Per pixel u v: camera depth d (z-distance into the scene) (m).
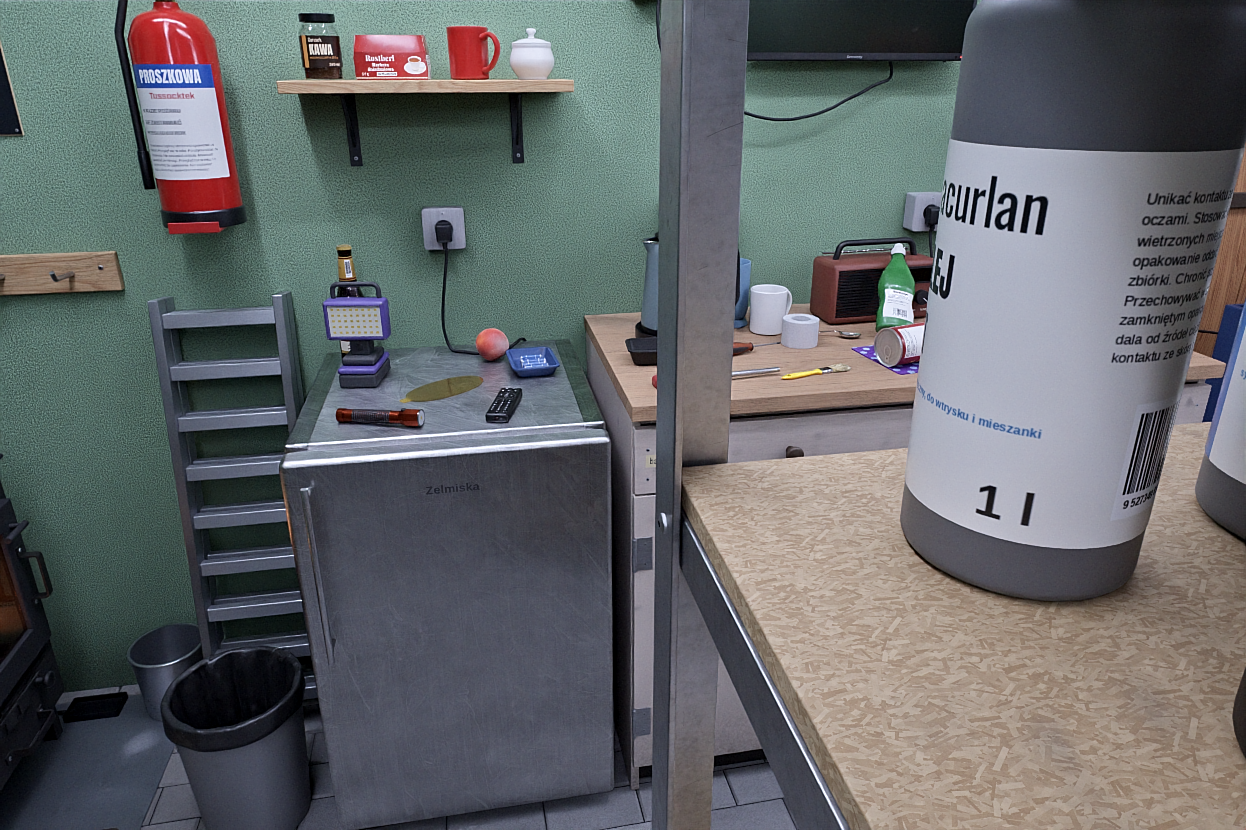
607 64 1.788
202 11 1.616
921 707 0.244
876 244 1.893
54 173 1.668
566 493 1.465
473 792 1.667
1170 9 0.220
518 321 1.954
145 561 1.995
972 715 0.241
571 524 1.489
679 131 0.312
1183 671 0.259
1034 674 0.257
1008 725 0.237
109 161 1.678
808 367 1.620
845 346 1.744
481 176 1.822
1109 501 0.273
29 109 1.621
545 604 1.539
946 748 0.229
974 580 0.296
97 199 1.699
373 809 1.635
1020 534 0.281
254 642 1.951
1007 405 0.271
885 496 0.366
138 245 1.744
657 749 0.446
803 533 0.336
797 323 1.710
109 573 1.989
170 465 1.923
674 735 0.416
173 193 1.573
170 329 1.764
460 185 1.821
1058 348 0.257
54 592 1.981
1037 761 0.225
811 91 1.889
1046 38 0.236
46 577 1.756
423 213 1.778
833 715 0.241
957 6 1.812
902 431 1.568
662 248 0.352
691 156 0.345
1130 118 0.231
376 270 1.852
